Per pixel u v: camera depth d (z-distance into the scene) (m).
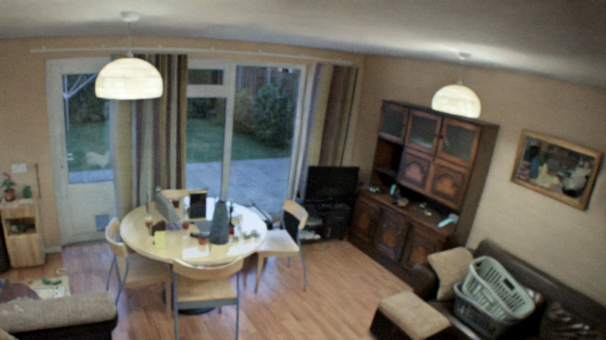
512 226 2.808
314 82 4.167
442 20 0.960
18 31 2.329
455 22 0.945
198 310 3.144
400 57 3.843
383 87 4.206
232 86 4.104
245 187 6.156
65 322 2.055
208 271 2.435
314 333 2.902
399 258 3.659
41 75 3.266
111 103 3.504
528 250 2.657
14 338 1.864
